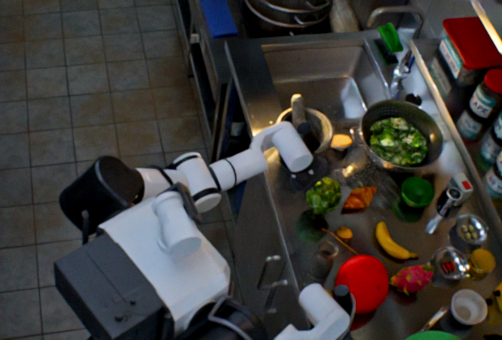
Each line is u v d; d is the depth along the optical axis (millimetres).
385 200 2195
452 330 1954
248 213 2500
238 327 1311
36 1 3767
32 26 3651
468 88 1977
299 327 2025
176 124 3371
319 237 2088
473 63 1890
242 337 1303
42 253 2887
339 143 2261
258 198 2335
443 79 1986
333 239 2089
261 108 2360
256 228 2407
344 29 2984
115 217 1444
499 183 1785
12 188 3055
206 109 3210
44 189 3072
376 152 2236
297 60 2639
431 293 2018
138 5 3834
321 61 2673
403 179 2252
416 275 1954
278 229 2108
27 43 3575
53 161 3164
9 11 3699
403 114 2325
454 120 1897
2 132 3226
